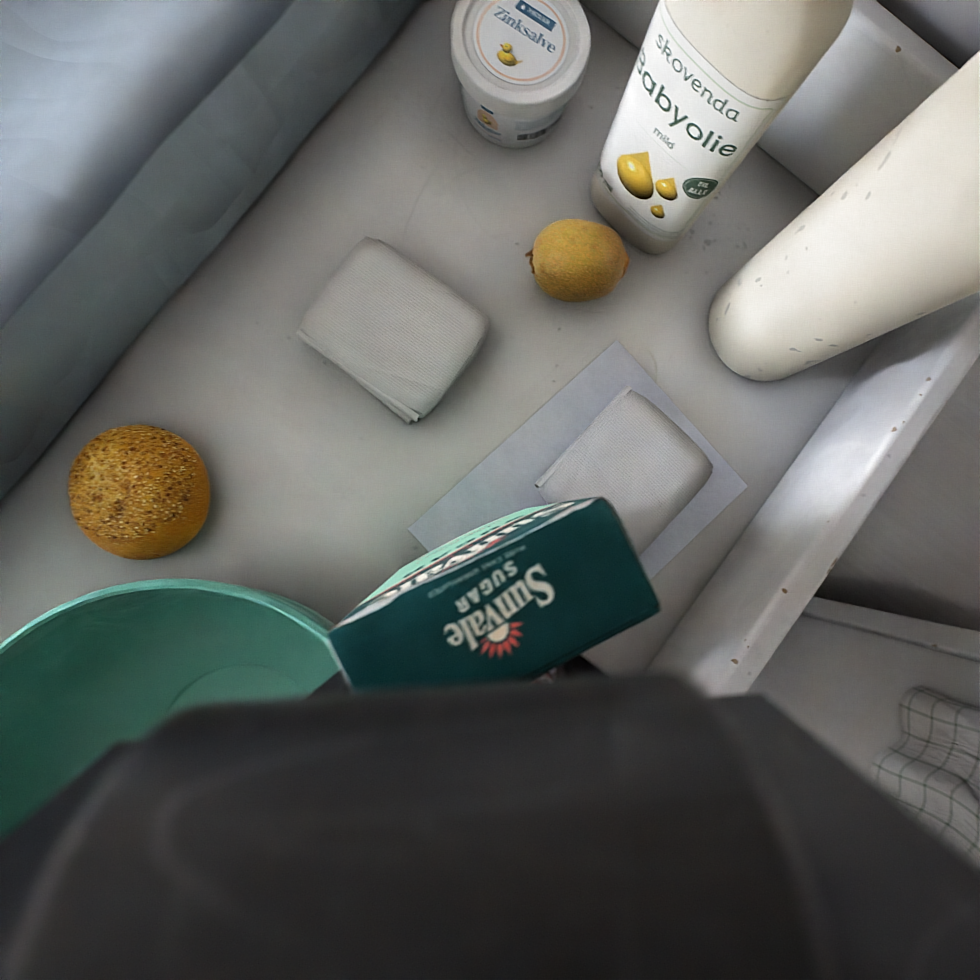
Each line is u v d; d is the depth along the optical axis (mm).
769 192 347
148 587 229
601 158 305
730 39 199
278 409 320
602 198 322
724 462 336
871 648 790
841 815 63
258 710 55
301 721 51
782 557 278
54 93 267
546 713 51
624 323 336
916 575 777
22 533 307
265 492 317
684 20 207
